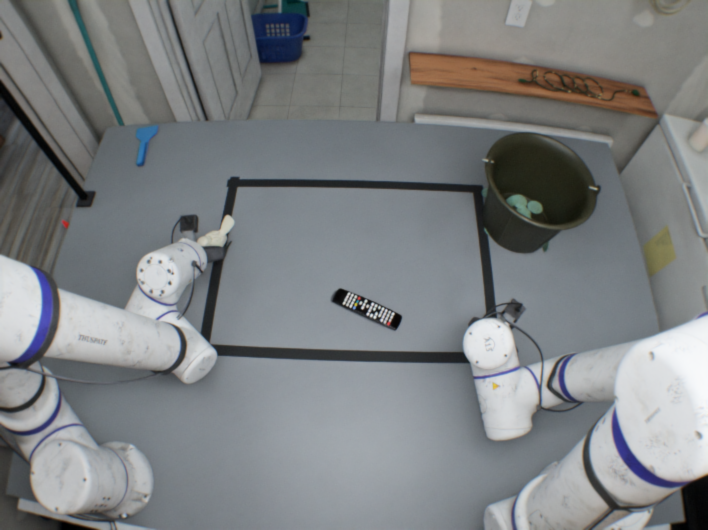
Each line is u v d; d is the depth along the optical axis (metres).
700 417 0.269
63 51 1.425
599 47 1.336
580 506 0.496
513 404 0.834
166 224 1.313
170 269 0.875
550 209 1.292
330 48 2.838
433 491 0.998
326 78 2.699
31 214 2.288
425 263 1.255
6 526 1.259
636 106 1.399
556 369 0.832
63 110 1.583
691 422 0.277
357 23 2.973
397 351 1.148
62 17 1.280
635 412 0.351
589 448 0.471
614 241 1.290
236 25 2.089
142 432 1.051
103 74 1.495
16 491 0.961
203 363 0.912
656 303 1.597
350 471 1.021
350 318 1.187
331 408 1.086
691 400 0.277
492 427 0.848
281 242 1.284
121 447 0.992
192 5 1.552
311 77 2.705
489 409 0.853
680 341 0.310
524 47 1.401
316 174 1.388
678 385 0.291
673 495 0.955
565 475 0.534
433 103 1.705
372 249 1.274
